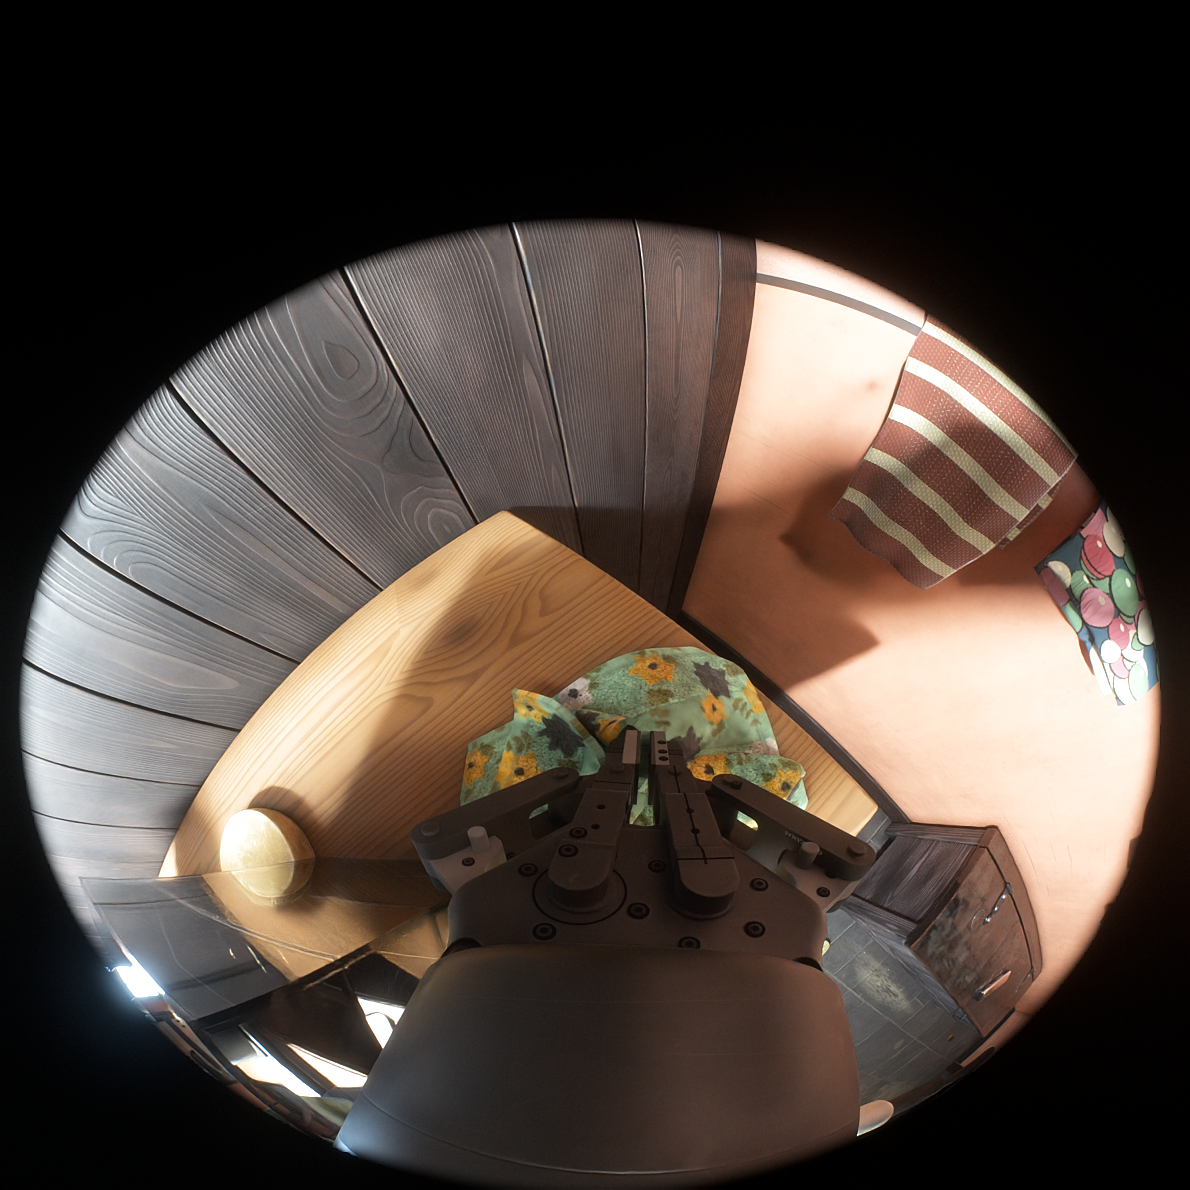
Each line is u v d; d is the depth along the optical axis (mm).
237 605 190
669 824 83
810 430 300
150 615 123
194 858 235
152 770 188
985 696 366
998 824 445
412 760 244
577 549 462
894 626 465
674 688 201
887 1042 543
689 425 343
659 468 399
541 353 165
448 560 294
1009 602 241
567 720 179
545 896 66
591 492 372
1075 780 208
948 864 522
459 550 297
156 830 217
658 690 200
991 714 370
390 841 229
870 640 538
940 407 103
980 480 131
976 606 297
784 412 300
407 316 79
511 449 253
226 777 258
